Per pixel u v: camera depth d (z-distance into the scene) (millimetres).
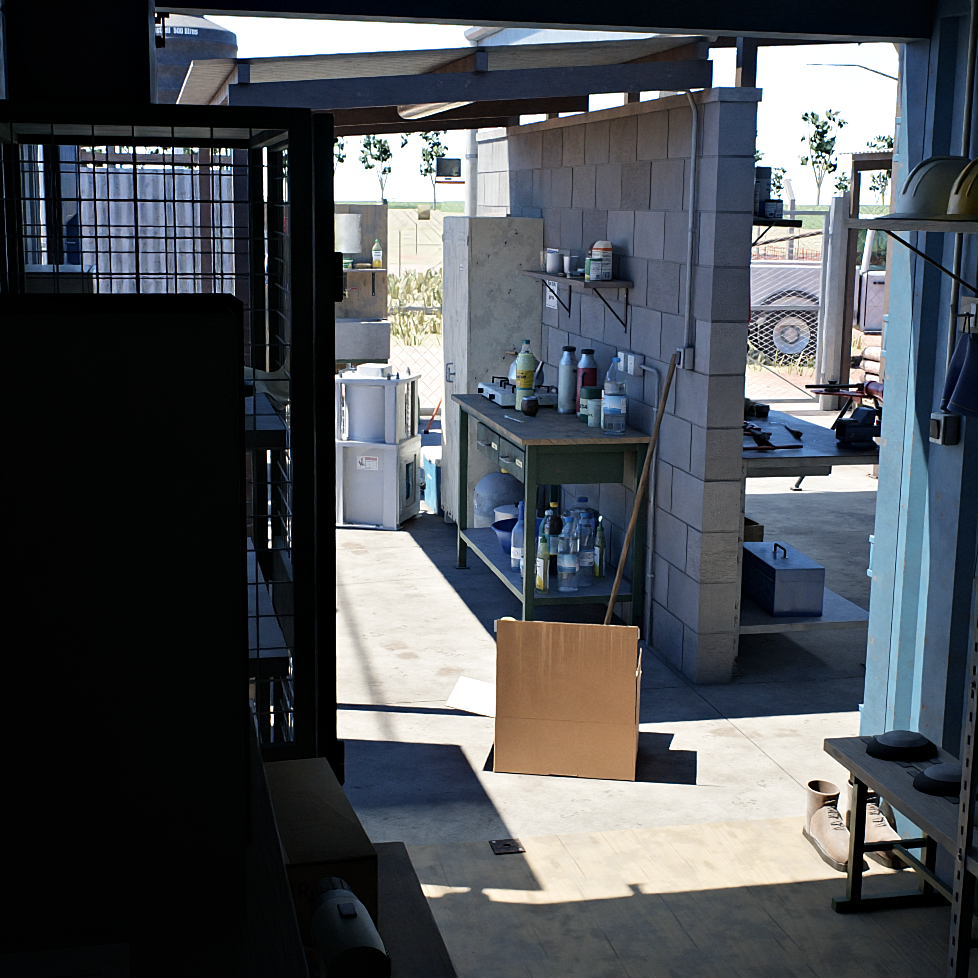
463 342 8143
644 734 5387
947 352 4063
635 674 4876
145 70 2108
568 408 7012
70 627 761
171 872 796
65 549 753
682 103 5896
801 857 4387
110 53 2084
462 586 7427
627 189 6626
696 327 5846
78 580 757
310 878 1797
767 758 5170
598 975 3698
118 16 2077
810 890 4176
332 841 1852
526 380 7037
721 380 5747
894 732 4051
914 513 4351
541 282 8076
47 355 734
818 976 3709
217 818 796
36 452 741
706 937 3899
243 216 5316
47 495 746
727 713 5623
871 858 4378
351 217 12722
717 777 4992
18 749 766
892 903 4080
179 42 11197
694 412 5890
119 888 791
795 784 4941
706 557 5869
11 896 780
